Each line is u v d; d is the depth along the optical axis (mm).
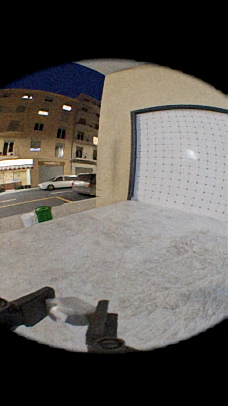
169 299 94
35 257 198
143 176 777
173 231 356
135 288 136
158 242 292
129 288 138
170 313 59
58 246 260
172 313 58
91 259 222
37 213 1490
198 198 543
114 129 925
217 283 82
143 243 291
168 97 348
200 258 187
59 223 406
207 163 427
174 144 527
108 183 1231
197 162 473
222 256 160
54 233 326
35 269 159
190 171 530
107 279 163
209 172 439
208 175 451
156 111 458
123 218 489
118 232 359
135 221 456
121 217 501
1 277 96
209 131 300
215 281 91
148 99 487
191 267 165
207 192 488
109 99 732
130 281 156
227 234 267
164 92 314
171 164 602
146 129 601
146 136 631
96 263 209
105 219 472
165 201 716
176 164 579
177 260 201
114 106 763
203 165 452
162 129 524
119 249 265
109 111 842
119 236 333
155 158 663
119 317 70
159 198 743
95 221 446
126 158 976
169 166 617
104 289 136
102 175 1257
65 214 2351
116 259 225
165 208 677
